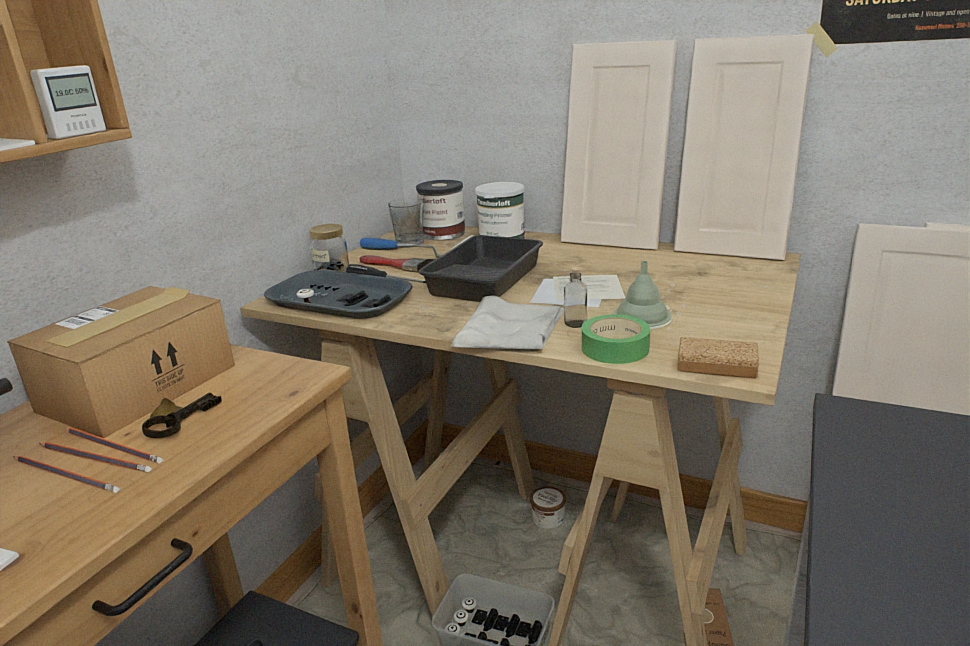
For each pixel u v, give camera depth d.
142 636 1.251
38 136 0.838
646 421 1.051
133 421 0.902
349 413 1.339
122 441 0.860
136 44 1.089
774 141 1.350
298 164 1.463
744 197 1.395
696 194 1.435
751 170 1.379
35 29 0.931
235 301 1.352
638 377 1.000
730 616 1.485
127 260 1.125
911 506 0.572
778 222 1.376
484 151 1.698
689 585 1.147
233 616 1.238
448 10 1.598
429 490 1.445
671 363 1.015
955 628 0.459
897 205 1.351
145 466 0.795
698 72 1.387
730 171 1.397
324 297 1.338
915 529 0.547
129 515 0.724
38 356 0.869
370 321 1.224
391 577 1.649
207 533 0.822
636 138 1.465
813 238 1.443
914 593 0.488
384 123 1.727
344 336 1.278
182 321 0.946
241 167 1.321
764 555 1.646
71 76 0.871
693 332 1.109
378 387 1.344
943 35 1.215
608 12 1.447
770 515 1.726
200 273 1.265
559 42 1.516
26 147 0.827
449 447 1.543
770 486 1.712
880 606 0.479
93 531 0.703
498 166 1.698
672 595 1.536
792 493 1.693
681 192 1.447
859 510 0.571
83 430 0.887
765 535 1.708
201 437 0.859
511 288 1.336
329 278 1.415
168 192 1.179
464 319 1.209
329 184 1.565
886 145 1.320
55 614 0.657
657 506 1.832
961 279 1.300
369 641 1.200
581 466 1.928
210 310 0.986
